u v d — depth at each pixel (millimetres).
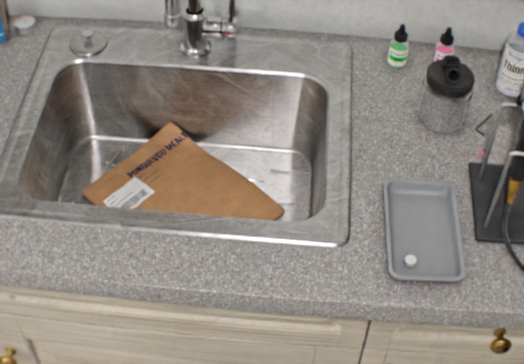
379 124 1335
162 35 1462
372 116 1346
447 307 1110
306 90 1423
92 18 1496
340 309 1125
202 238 1175
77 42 1434
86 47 1425
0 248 1150
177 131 1502
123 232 1177
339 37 1476
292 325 1250
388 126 1333
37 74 1386
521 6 1395
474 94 1391
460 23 1438
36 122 1316
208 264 1146
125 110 1487
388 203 1202
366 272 1145
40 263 1136
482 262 1161
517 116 1360
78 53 1419
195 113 1480
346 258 1160
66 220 1183
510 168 1151
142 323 1271
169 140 1506
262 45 1451
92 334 1312
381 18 1448
